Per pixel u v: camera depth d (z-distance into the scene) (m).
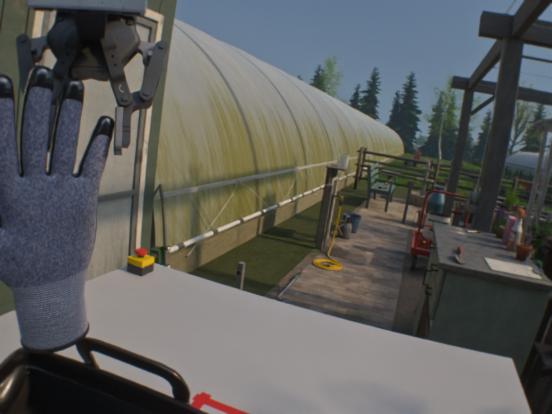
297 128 7.070
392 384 0.891
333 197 4.823
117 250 2.673
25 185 0.274
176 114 3.552
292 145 6.487
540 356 1.909
